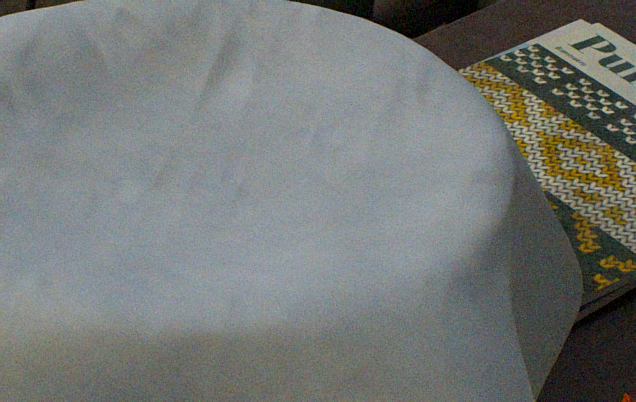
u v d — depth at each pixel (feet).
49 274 1.946
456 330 1.926
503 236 2.064
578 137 3.203
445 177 2.143
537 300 2.395
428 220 2.060
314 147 2.258
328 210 2.131
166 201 2.169
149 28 2.456
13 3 10.713
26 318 1.892
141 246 2.060
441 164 2.171
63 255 2.003
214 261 2.029
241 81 2.393
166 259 2.032
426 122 2.260
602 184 3.071
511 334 1.988
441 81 2.334
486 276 1.997
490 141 2.203
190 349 1.864
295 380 1.873
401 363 1.884
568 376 2.675
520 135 3.202
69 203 2.134
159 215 2.139
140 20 2.466
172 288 1.945
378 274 1.964
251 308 1.895
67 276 1.948
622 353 2.726
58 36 2.419
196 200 2.174
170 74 2.402
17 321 1.893
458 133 2.226
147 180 2.206
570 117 3.264
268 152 2.260
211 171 2.230
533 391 2.500
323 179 2.196
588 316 2.806
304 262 2.013
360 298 1.921
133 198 2.168
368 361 1.877
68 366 1.879
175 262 2.025
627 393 2.643
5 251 1.984
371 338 1.888
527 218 2.291
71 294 1.909
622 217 2.984
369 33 2.446
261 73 2.403
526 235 2.303
